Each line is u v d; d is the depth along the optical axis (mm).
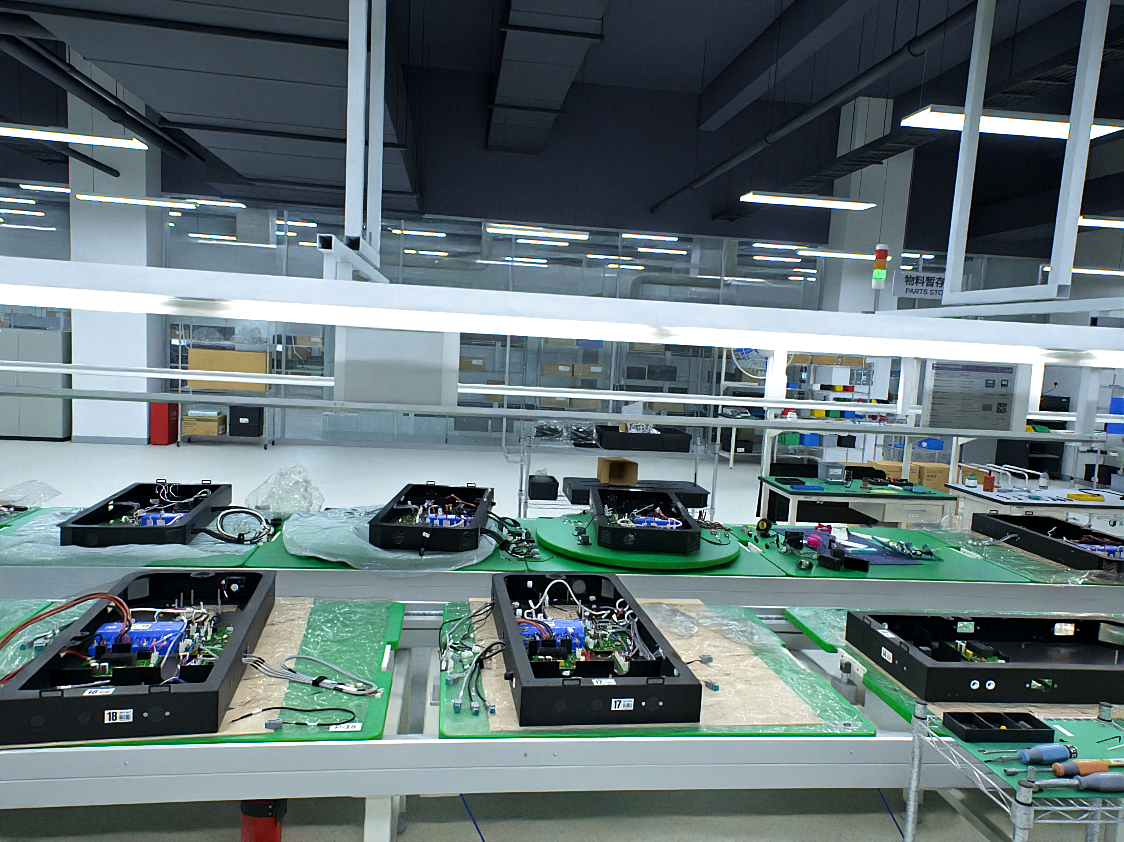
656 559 3406
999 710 2231
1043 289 3035
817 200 7437
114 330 10810
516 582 2892
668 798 3161
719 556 3516
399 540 3328
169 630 2300
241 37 4505
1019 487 6369
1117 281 11837
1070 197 2937
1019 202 11539
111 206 10643
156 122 10966
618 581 2850
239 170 8667
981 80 3505
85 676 1992
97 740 1811
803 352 5658
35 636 2376
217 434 11097
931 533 4442
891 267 12094
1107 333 2385
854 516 6416
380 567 3216
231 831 2823
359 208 2628
